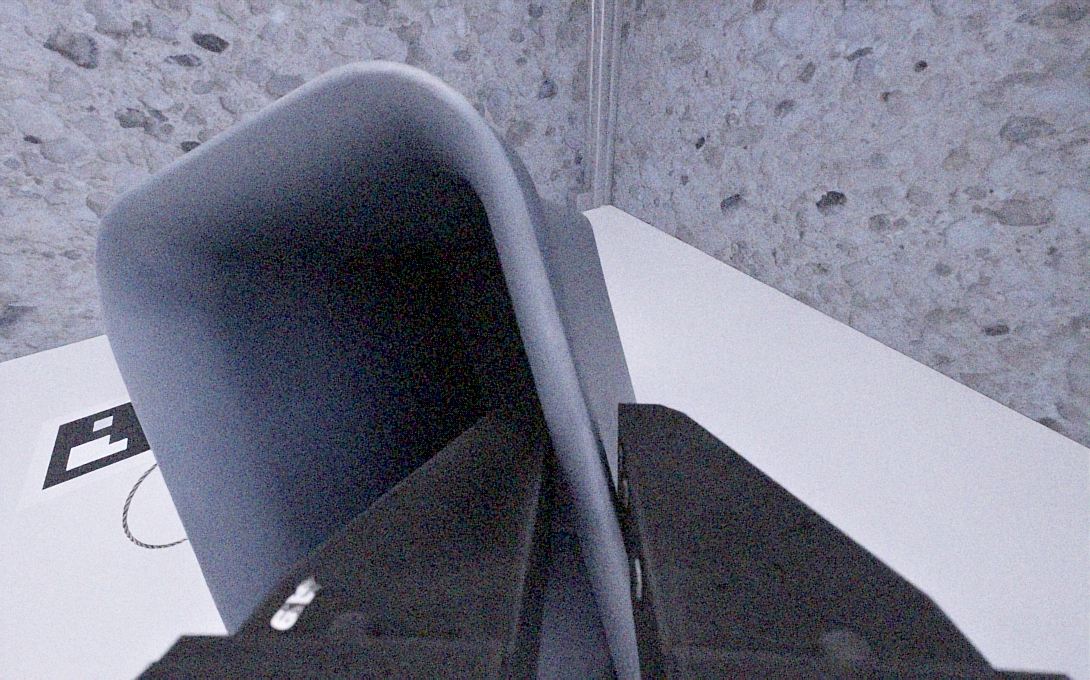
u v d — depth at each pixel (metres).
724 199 0.502
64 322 0.433
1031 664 0.219
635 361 0.400
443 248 0.213
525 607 0.061
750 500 0.076
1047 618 0.235
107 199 0.405
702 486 0.080
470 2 0.474
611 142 0.619
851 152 0.379
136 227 0.119
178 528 0.288
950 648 0.050
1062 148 0.280
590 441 0.085
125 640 0.239
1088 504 0.283
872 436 0.329
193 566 0.268
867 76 0.352
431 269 0.235
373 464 0.181
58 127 0.368
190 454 0.137
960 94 0.311
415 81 0.080
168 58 0.380
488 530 0.071
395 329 0.203
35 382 0.401
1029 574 0.252
